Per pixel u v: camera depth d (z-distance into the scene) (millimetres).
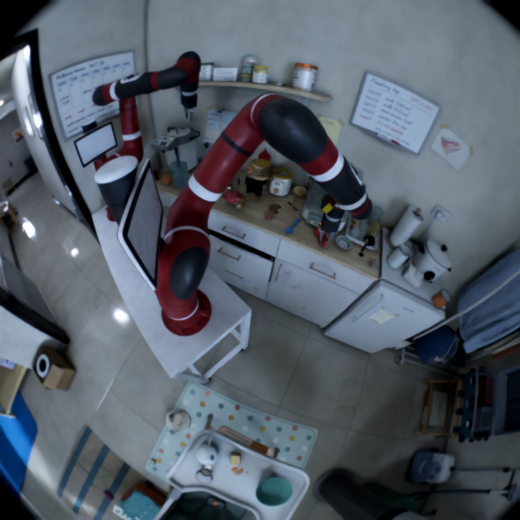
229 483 400
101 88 395
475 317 845
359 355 1466
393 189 949
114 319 1349
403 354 1403
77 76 421
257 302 1655
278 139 299
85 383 971
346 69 592
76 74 405
